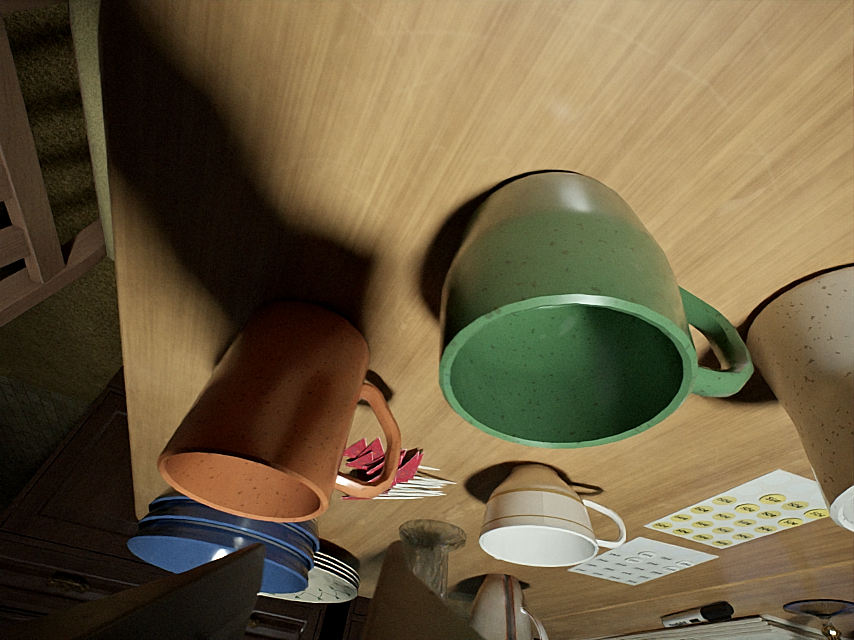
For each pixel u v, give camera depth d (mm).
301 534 351
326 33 148
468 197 186
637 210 182
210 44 154
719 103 150
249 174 190
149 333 282
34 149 458
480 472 374
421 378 285
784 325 195
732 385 148
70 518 1353
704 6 132
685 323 125
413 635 63
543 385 190
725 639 625
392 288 230
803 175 164
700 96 149
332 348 228
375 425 336
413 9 140
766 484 334
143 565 1363
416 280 224
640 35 138
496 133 166
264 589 400
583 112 157
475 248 145
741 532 403
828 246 184
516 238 134
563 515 302
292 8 144
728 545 428
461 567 586
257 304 250
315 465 192
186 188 199
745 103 149
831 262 190
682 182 171
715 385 147
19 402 2051
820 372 175
